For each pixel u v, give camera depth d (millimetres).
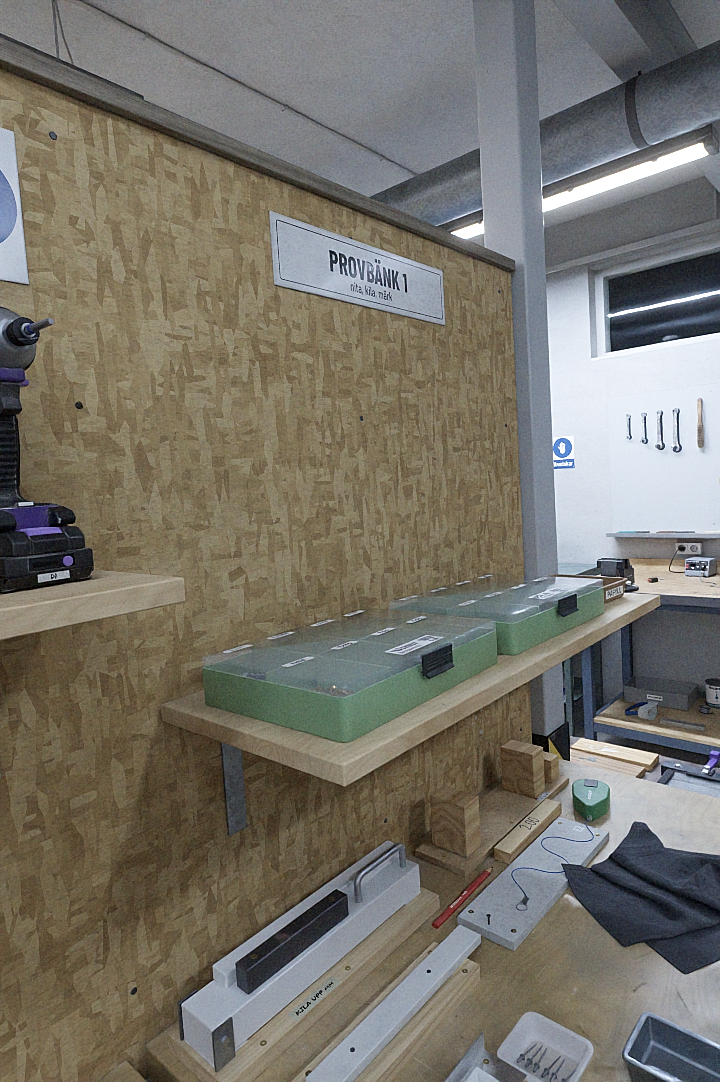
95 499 718
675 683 3677
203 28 2092
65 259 693
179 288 797
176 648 794
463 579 1272
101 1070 723
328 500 991
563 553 4141
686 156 2518
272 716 686
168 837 786
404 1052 709
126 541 745
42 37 2086
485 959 861
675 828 1140
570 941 884
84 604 474
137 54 2195
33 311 668
